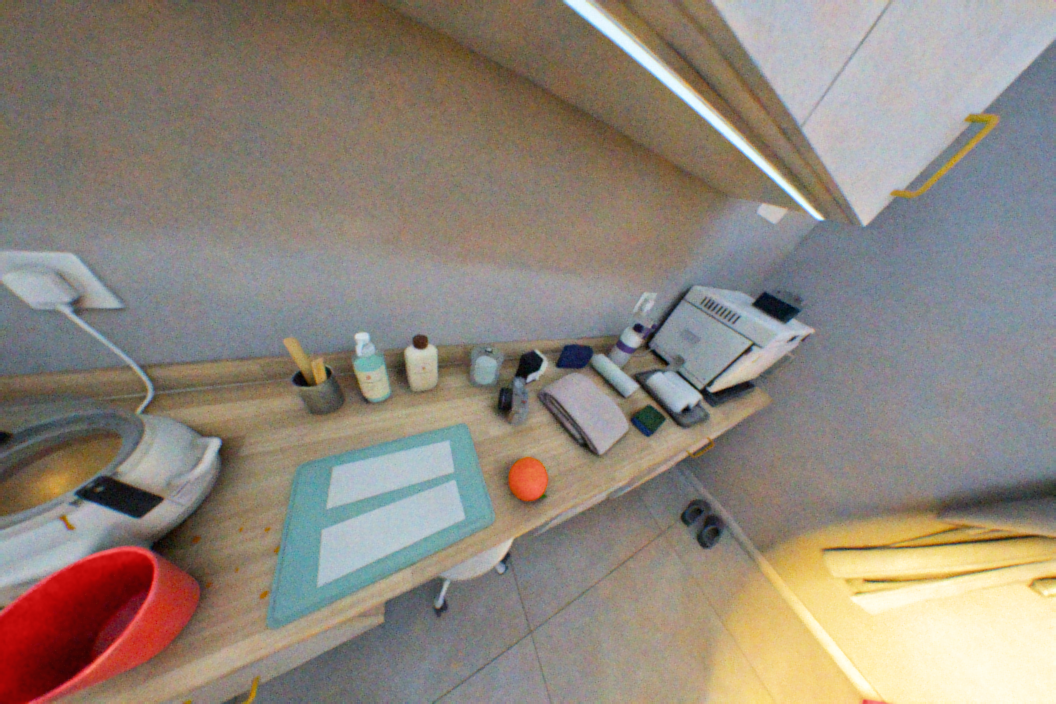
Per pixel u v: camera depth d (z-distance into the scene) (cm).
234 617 25.3
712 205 66.1
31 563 19.1
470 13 21.5
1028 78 57.2
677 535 129.8
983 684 71.1
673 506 142.6
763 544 125.4
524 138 38.3
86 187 24.2
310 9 22.9
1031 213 60.1
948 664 77.2
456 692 72.9
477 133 35.5
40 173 22.3
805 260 102.3
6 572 18.3
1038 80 56.1
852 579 92.5
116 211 26.3
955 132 34.0
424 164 35.6
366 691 68.6
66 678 18.2
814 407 104.4
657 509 138.5
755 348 70.7
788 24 15.1
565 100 36.6
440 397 55.7
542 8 17.8
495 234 47.5
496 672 78.1
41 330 29.8
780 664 98.0
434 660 76.6
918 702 83.0
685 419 73.5
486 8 20.0
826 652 105.1
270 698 63.2
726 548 131.3
